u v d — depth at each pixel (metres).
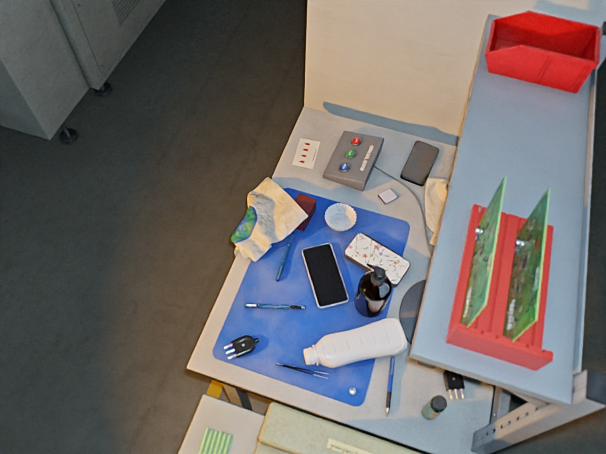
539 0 1.153
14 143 2.629
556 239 0.826
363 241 1.318
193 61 2.954
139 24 2.764
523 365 0.715
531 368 0.714
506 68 0.996
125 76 2.884
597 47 0.950
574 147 0.924
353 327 1.223
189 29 3.093
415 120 1.578
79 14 2.278
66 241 2.346
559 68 0.959
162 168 2.565
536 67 0.973
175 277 2.266
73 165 2.565
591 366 2.096
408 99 1.518
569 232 0.833
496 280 0.778
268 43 3.042
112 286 2.238
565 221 0.844
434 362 0.729
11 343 2.102
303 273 1.292
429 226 1.367
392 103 1.551
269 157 2.612
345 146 1.467
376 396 1.145
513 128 0.944
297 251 1.324
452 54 1.343
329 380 1.159
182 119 2.730
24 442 1.912
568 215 0.850
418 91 1.481
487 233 0.729
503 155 0.911
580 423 1.982
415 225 1.372
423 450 1.092
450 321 0.746
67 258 2.303
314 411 1.127
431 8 1.254
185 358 2.085
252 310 1.240
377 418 1.121
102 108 2.760
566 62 0.945
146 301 2.206
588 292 2.264
